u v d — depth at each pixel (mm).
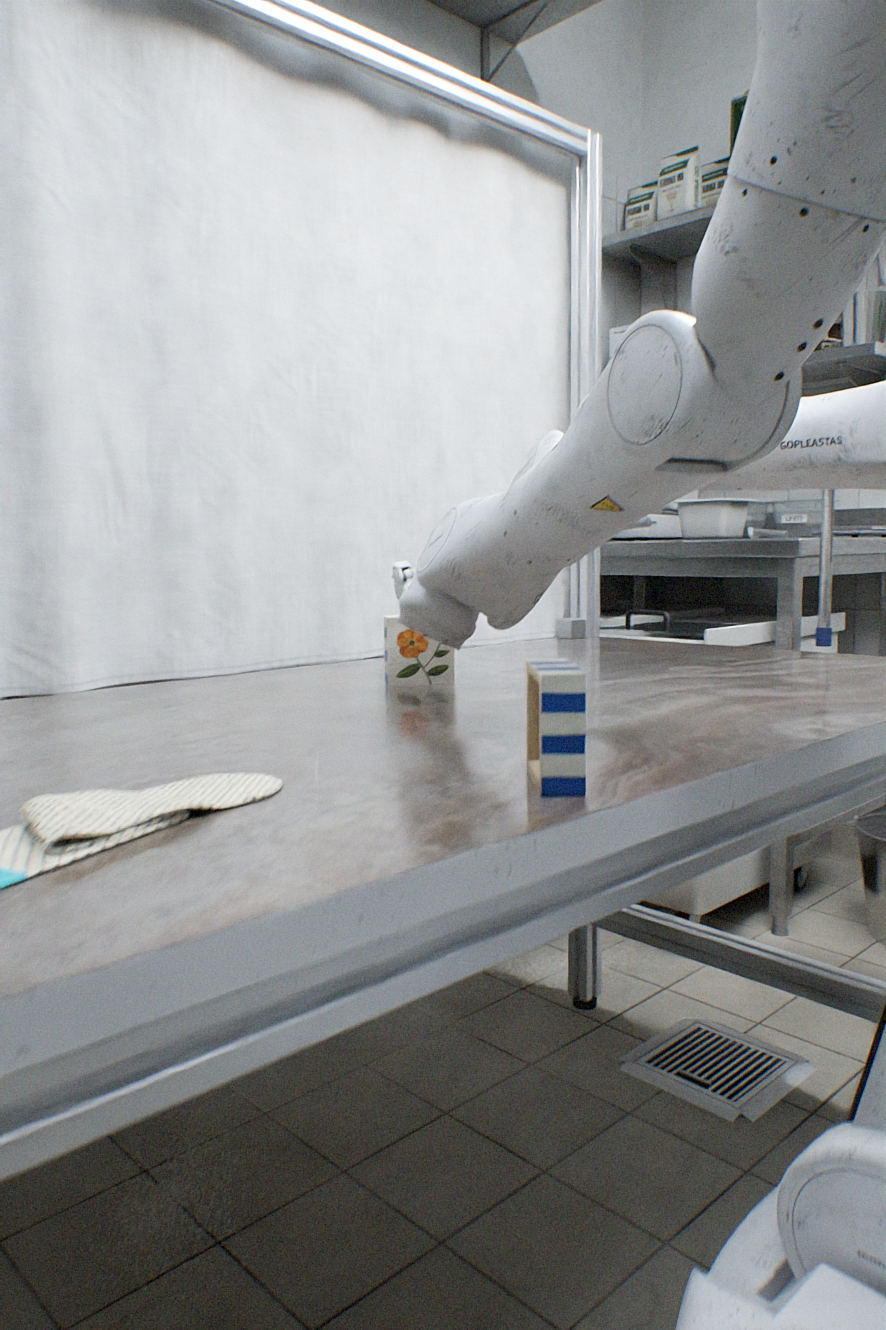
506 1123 1502
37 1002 380
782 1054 1683
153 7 1202
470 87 1500
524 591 806
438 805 639
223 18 1262
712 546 2203
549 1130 1482
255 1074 1651
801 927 2253
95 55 1166
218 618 1321
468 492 1652
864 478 820
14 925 442
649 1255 1220
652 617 2419
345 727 924
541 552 740
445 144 1558
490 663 1419
